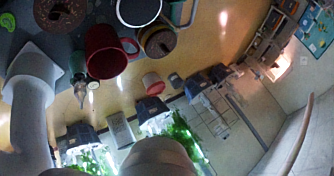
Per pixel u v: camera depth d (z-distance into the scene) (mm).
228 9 1579
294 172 886
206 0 1261
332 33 954
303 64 2114
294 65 2416
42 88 156
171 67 2046
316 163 572
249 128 2776
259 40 2925
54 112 1245
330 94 1213
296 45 2168
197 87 2464
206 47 2137
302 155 1030
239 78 3805
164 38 255
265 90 3595
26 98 111
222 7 1486
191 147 1753
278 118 2946
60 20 112
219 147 2487
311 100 1632
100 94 1583
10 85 95
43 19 93
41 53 165
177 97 3220
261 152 2341
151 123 2224
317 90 1782
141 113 2130
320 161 517
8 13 59
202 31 1712
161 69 1936
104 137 2412
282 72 2820
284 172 872
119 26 252
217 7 1443
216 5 1403
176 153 91
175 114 1973
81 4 117
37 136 100
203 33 1763
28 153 69
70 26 128
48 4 85
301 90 2340
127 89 1857
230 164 2222
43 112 142
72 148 1318
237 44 2841
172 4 227
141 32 257
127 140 1961
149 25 250
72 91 1227
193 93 2490
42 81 149
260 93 3501
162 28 240
